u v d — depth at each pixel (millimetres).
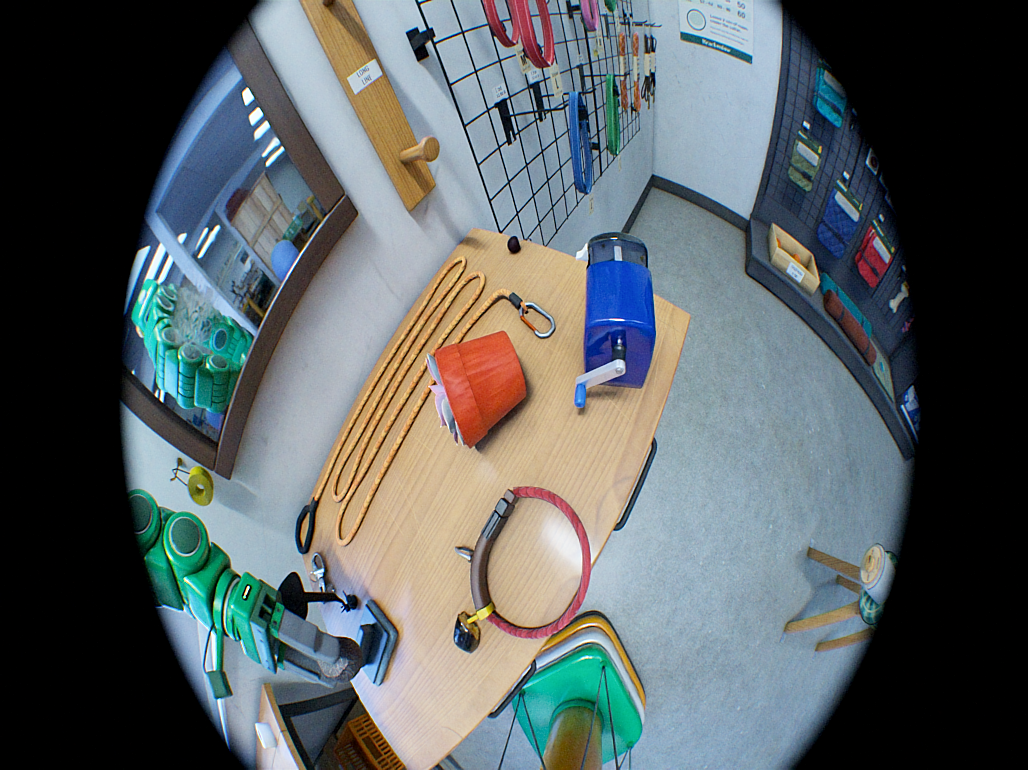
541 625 220
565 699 519
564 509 252
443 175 404
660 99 1009
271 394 271
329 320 337
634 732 398
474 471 307
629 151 1031
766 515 665
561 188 721
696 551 756
